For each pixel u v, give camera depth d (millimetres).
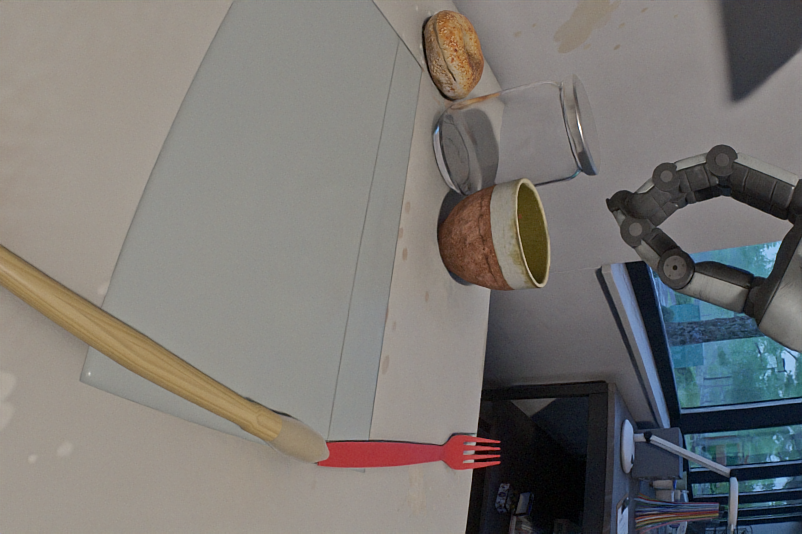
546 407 1877
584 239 945
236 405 220
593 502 1345
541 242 461
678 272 345
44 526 150
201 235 234
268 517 244
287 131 294
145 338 188
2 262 143
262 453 248
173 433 207
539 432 1982
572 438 2249
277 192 282
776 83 564
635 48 578
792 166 679
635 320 1277
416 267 405
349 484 302
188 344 220
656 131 688
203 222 235
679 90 617
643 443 1658
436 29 452
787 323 288
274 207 278
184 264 224
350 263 332
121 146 200
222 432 229
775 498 4182
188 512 205
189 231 228
